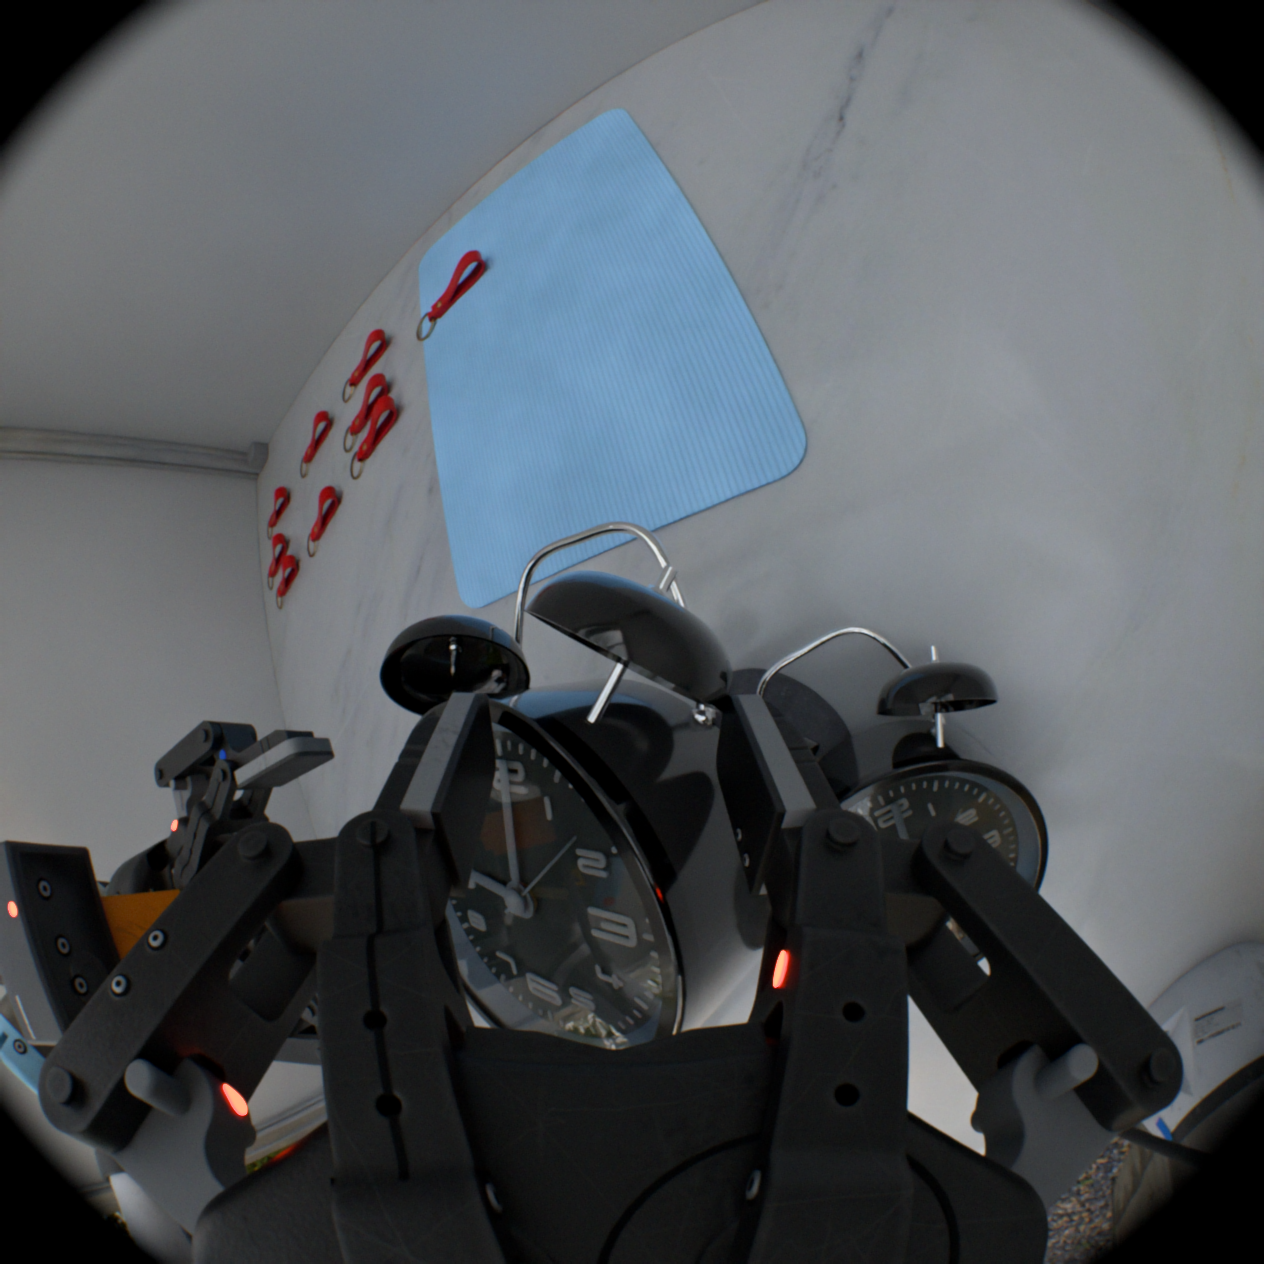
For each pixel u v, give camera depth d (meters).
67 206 0.115
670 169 0.253
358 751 0.451
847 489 0.219
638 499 0.274
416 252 0.402
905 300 0.193
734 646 0.252
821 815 0.067
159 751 0.401
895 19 0.139
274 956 0.054
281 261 0.343
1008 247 0.157
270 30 0.104
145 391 0.376
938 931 0.059
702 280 0.246
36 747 0.259
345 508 0.451
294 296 0.395
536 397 0.310
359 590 0.435
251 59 0.121
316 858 0.059
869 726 0.218
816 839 0.063
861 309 0.206
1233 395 0.098
